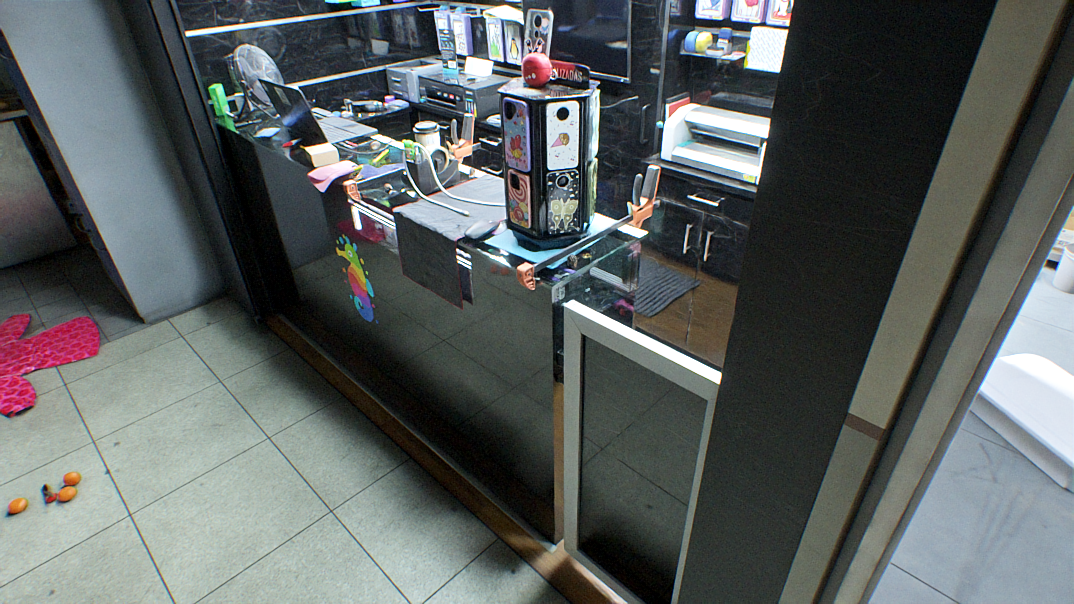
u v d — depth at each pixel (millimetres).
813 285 765
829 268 740
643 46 2230
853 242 706
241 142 2449
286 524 1997
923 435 742
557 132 1300
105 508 2073
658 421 1274
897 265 680
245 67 2431
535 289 1404
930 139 607
